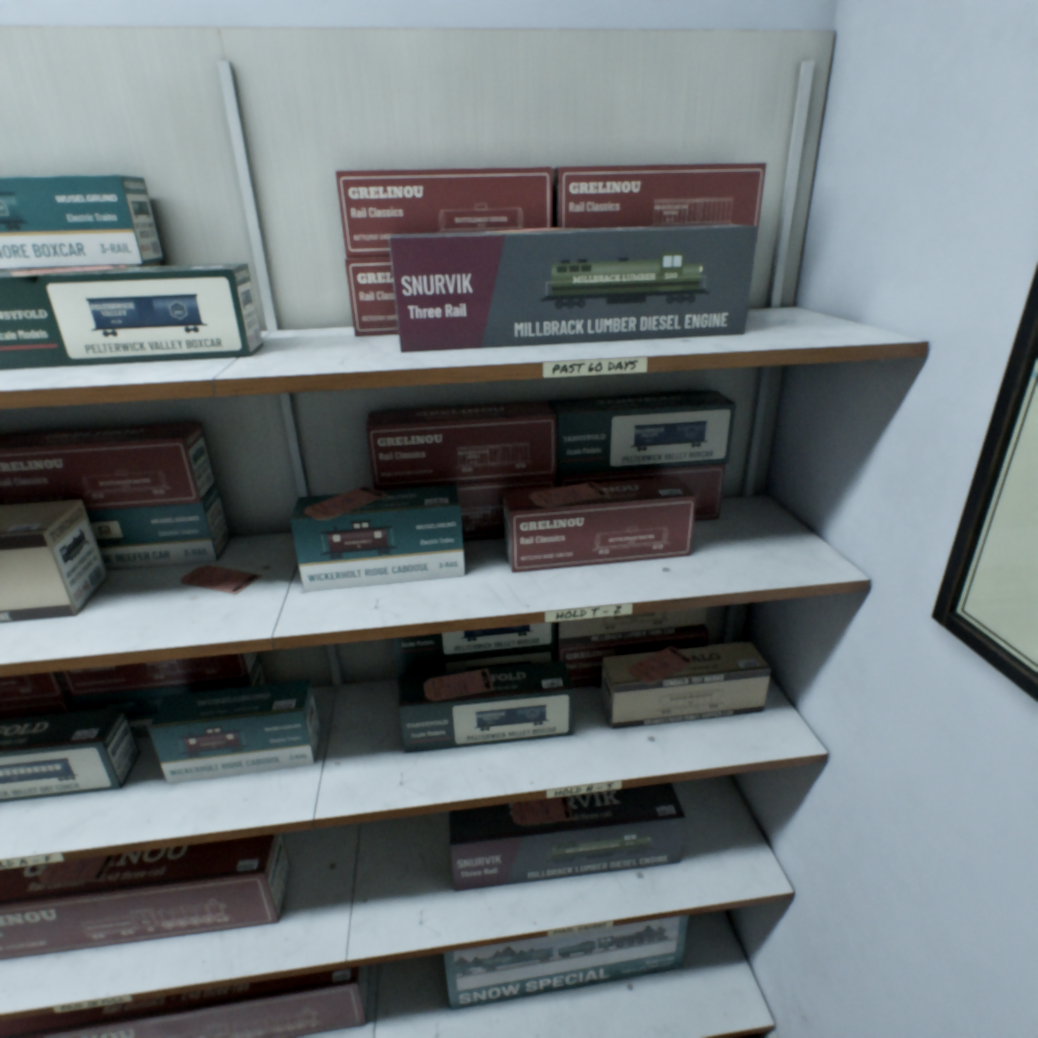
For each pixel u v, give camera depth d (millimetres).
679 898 1313
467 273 824
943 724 880
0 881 1218
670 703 1209
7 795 1093
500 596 979
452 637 1228
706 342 870
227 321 828
